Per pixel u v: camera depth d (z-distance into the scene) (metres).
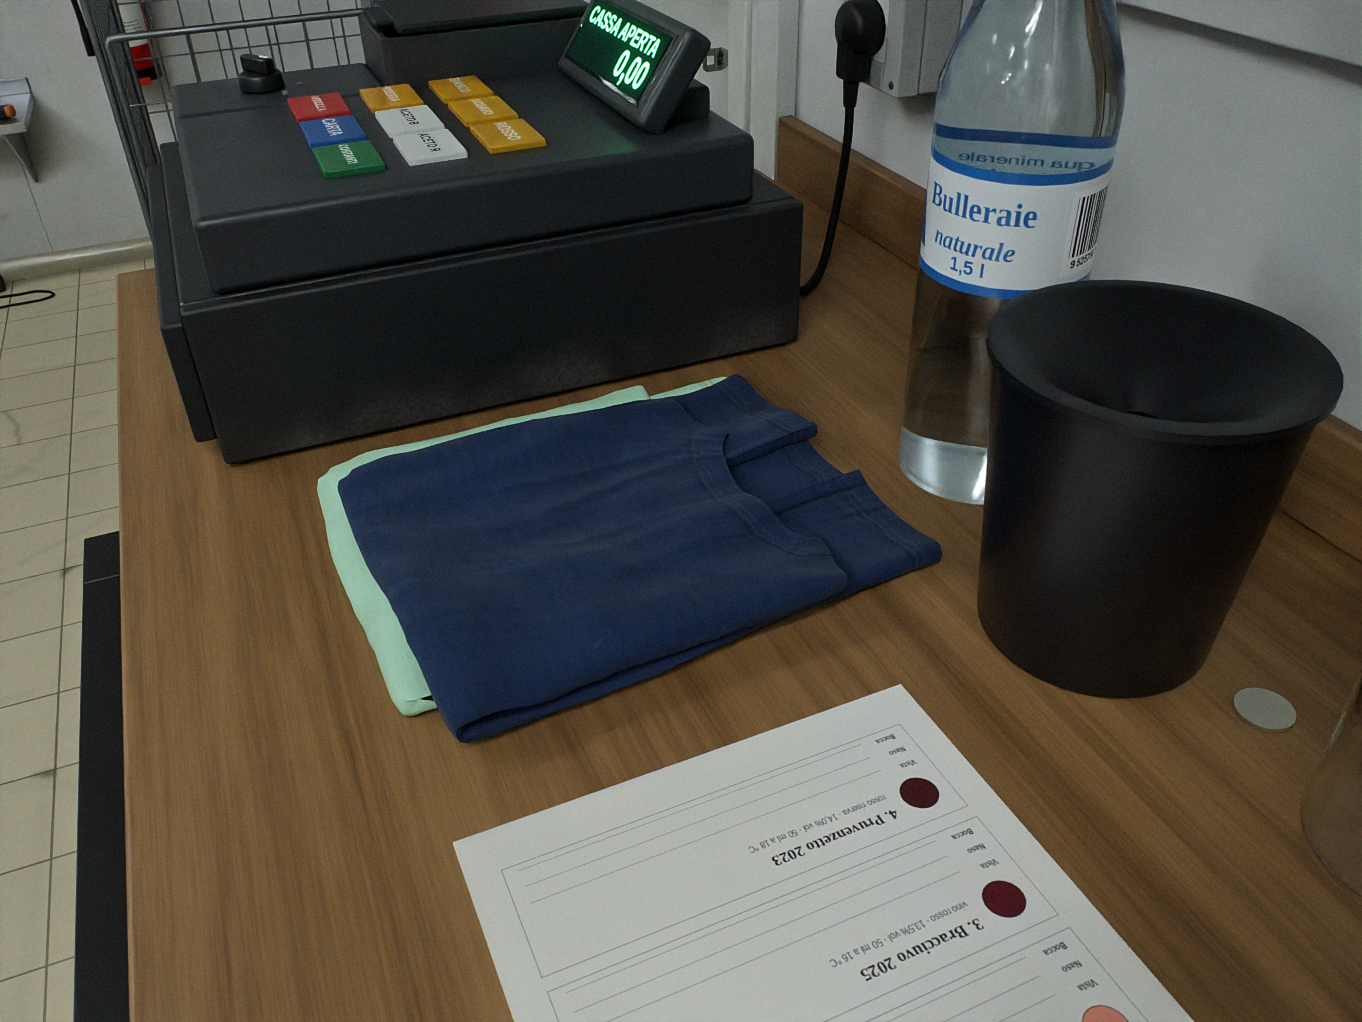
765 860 0.433
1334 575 0.569
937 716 0.495
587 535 0.578
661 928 0.409
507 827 0.448
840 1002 0.384
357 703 0.509
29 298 3.124
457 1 0.853
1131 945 0.401
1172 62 0.631
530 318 0.695
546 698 0.487
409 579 0.527
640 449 0.649
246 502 0.643
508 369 0.708
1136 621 0.468
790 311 0.771
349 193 0.629
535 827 0.448
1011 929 0.406
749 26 1.090
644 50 0.717
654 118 0.700
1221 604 0.475
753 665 0.524
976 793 0.458
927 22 0.783
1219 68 0.603
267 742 0.490
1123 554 0.448
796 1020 0.379
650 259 0.707
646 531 0.576
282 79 0.817
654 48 0.706
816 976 0.392
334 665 0.530
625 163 0.679
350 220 0.631
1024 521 0.472
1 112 2.810
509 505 0.601
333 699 0.511
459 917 0.416
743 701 0.505
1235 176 0.610
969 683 0.511
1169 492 0.424
